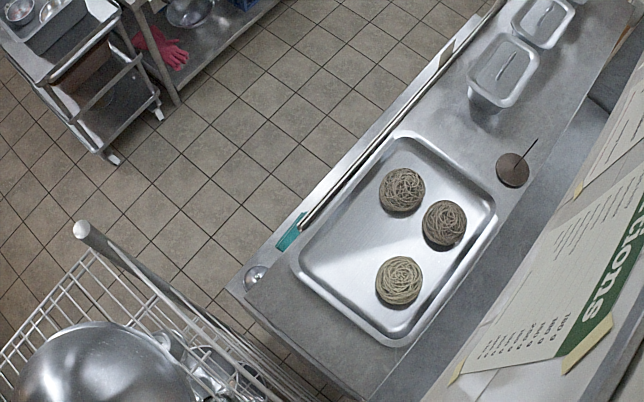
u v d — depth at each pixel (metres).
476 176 0.918
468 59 1.033
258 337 2.157
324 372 1.206
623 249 0.315
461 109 0.991
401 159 0.951
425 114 0.986
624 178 0.429
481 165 0.950
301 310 0.858
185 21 2.526
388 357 0.830
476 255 0.890
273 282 0.874
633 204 0.355
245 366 1.485
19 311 2.172
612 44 1.062
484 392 0.393
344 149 2.459
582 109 1.463
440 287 0.857
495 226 0.885
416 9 2.764
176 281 2.239
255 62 2.632
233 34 2.505
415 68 2.622
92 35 1.733
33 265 2.252
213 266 2.264
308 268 0.878
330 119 2.515
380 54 2.651
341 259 0.887
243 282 1.261
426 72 1.497
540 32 0.988
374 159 0.929
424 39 2.690
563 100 1.003
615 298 0.273
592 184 0.558
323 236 0.898
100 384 0.493
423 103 0.995
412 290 0.840
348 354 0.832
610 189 0.455
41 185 2.397
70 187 2.393
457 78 1.016
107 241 0.648
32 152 2.462
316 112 2.528
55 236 2.305
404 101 1.462
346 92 2.568
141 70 2.144
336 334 0.844
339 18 2.735
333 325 0.849
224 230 2.321
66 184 2.398
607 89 1.402
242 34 2.697
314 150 2.457
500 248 1.312
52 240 2.297
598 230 0.405
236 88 2.577
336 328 0.847
